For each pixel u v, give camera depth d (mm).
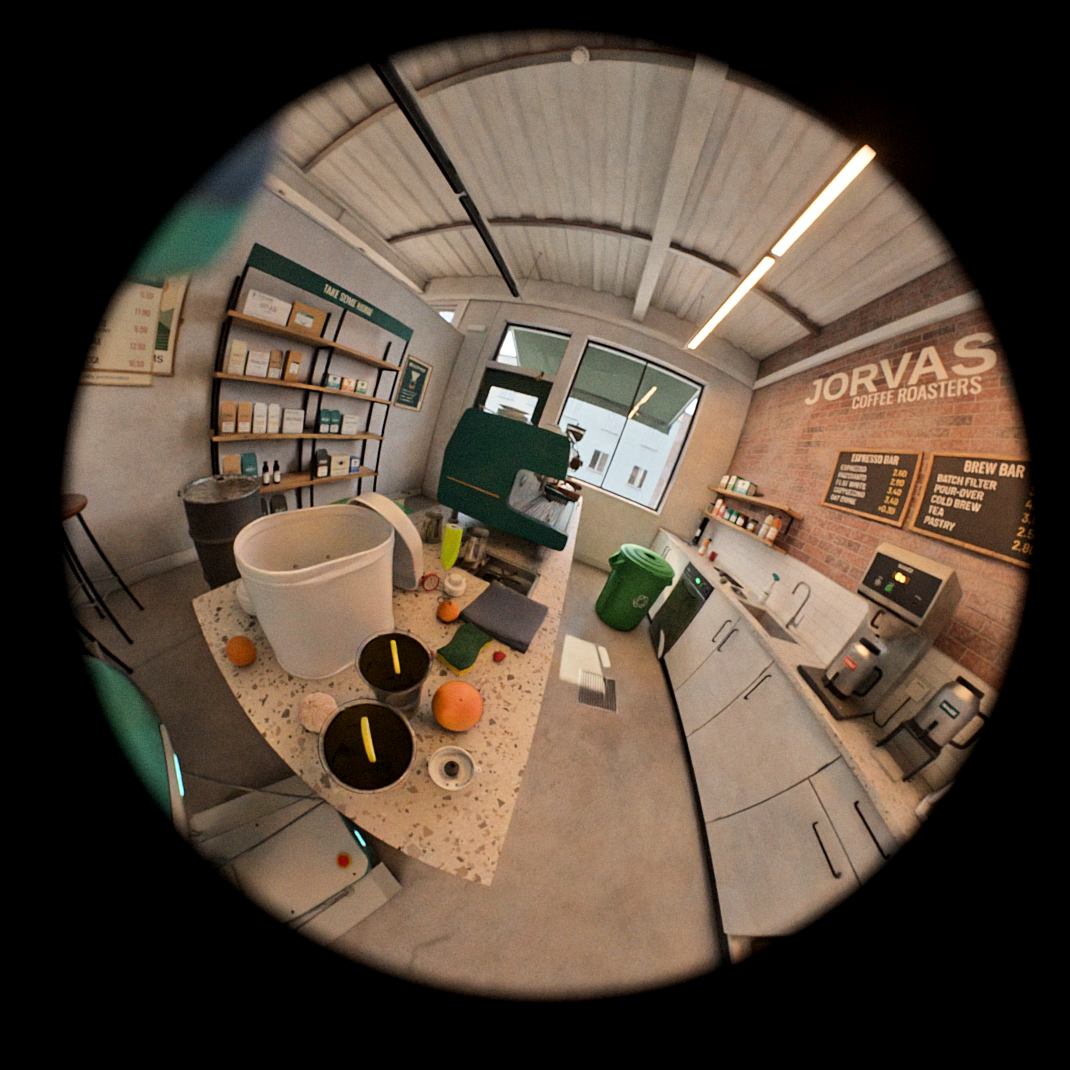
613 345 2486
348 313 1122
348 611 242
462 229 1367
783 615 1090
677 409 3354
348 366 1427
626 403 3839
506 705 323
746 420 2258
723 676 933
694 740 823
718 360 2131
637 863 283
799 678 505
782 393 1581
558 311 2413
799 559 1124
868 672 272
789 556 1225
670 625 1735
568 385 2668
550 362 3542
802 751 294
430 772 157
